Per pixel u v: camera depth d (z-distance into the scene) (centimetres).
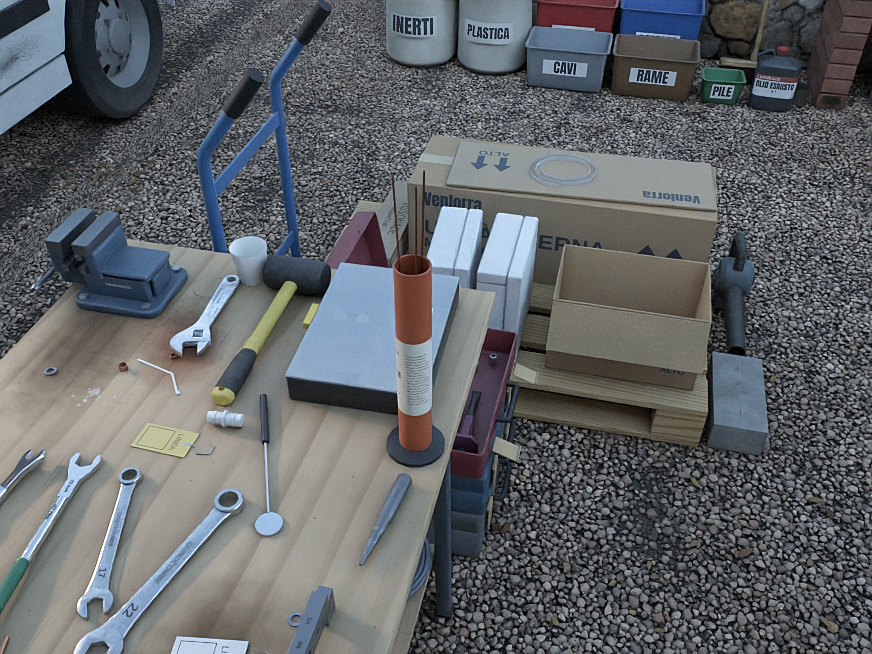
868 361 254.7
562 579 196.0
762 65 377.3
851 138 367.8
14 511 104.7
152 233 306.8
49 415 117.5
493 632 185.6
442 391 121.7
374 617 93.8
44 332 131.4
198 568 98.5
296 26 468.2
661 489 217.2
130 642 91.3
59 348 128.5
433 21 406.2
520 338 235.8
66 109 385.1
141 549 100.5
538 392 240.6
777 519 209.7
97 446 113.1
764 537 205.4
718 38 429.6
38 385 122.2
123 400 119.9
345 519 104.1
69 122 374.7
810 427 233.4
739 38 427.0
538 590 193.9
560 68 397.6
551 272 257.4
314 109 388.7
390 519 102.5
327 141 363.2
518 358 234.0
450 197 248.8
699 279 231.6
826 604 191.3
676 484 217.8
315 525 103.4
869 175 343.2
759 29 397.2
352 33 460.0
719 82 385.2
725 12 419.6
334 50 440.4
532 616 188.3
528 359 233.7
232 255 137.1
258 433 115.1
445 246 223.2
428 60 419.1
